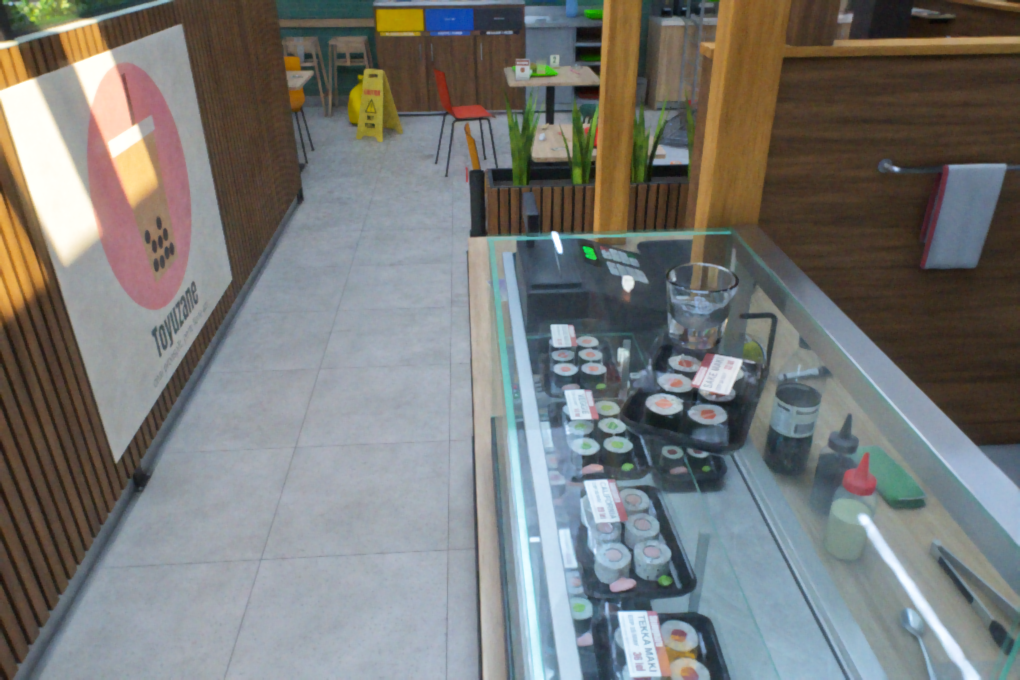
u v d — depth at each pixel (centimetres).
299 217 533.9
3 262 199.3
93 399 245.2
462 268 454.0
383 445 300.9
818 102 231.5
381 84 703.7
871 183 244.8
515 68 624.7
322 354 364.5
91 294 243.3
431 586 237.0
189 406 325.9
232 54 404.8
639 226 368.5
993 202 242.5
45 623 212.8
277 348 369.9
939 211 242.7
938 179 241.4
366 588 236.4
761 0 112.8
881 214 250.1
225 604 231.3
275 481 281.9
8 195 202.6
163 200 303.7
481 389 165.0
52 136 223.9
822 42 222.8
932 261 251.6
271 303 413.6
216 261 364.7
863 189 245.6
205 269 349.1
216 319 363.8
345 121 790.2
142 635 221.5
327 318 397.6
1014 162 244.7
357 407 324.5
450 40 777.1
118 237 263.5
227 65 396.1
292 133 539.4
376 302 414.0
